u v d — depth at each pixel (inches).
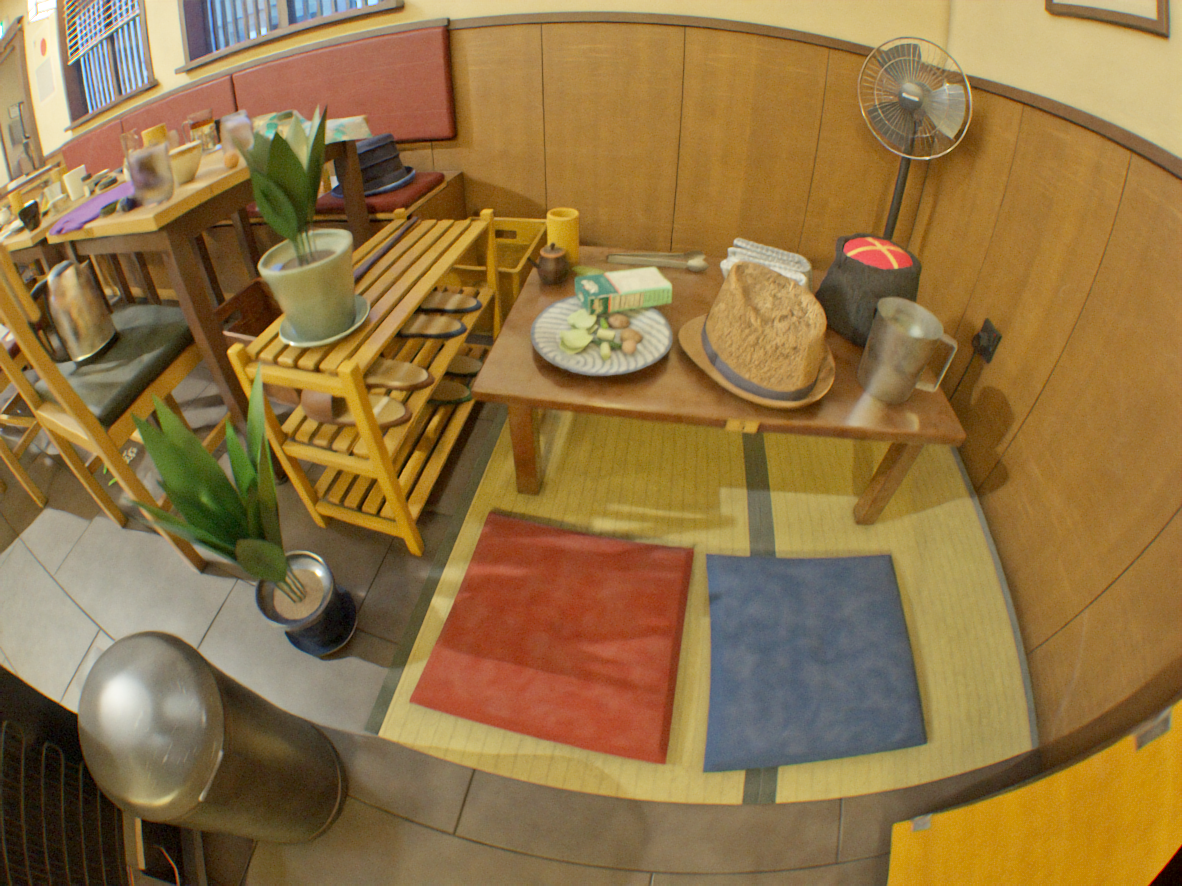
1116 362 18.71
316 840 16.93
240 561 20.28
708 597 31.94
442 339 40.76
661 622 28.92
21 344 16.42
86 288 25.92
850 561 31.11
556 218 42.36
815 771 20.19
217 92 61.34
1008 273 33.74
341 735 23.40
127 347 28.96
